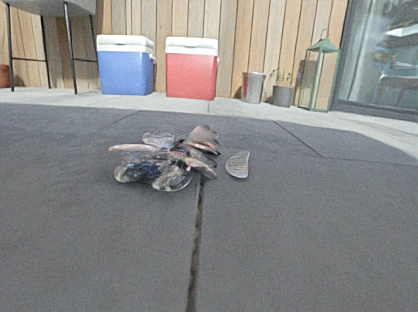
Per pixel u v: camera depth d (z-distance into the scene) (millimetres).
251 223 196
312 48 1273
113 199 211
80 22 1384
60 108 693
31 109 645
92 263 135
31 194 200
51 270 124
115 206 201
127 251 150
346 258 157
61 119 533
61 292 112
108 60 1167
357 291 128
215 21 1371
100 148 349
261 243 171
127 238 162
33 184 218
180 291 125
